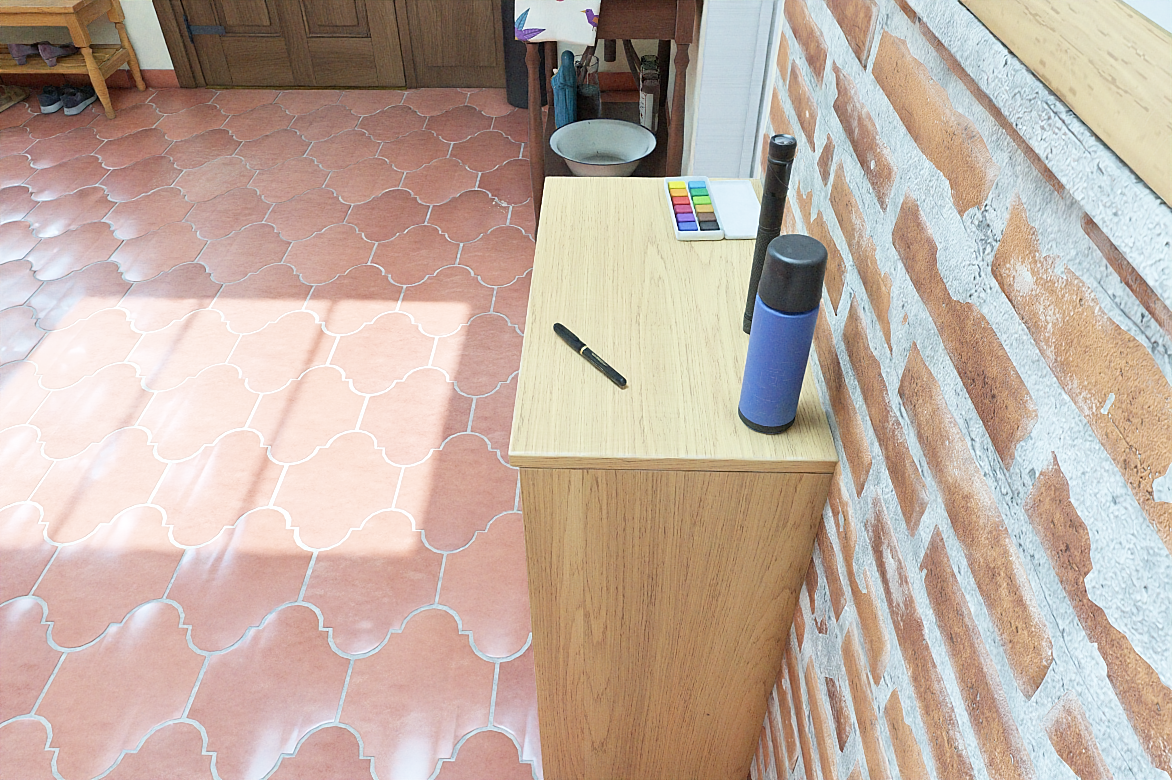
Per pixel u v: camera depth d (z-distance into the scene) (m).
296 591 1.719
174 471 1.976
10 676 1.578
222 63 3.691
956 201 0.577
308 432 2.074
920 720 0.625
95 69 3.367
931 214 0.620
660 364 0.973
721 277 1.109
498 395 2.174
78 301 2.505
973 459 0.546
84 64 3.424
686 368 0.967
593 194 1.283
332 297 2.514
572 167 2.640
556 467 0.876
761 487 0.886
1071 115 0.412
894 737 0.676
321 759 1.455
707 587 1.006
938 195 0.606
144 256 2.693
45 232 2.811
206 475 1.966
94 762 1.454
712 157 2.326
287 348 2.328
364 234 2.790
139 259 2.680
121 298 2.518
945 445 0.585
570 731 1.253
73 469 1.983
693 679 1.145
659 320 1.037
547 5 2.141
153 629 1.653
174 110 3.571
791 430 0.888
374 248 2.728
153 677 1.575
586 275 1.114
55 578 1.746
